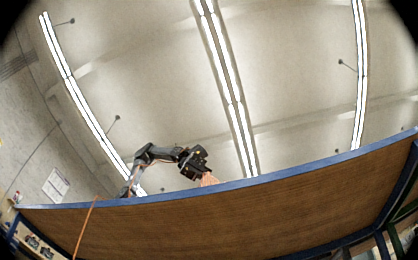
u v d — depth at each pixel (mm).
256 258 940
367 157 512
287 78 3220
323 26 2595
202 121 3767
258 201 618
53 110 3288
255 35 2816
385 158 517
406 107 3299
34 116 2748
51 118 3210
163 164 4424
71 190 3396
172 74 3232
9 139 2093
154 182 4790
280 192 593
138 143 4090
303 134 3900
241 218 678
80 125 3827
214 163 4379
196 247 837
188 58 3071
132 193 878
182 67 3161
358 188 605
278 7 2270
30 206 812
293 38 2792
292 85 3291
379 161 524
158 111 3648
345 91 3270
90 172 4133
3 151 1927
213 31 2211
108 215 706
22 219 879
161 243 826
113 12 2532
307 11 2482
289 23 2647
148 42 2621
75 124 3810
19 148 2301
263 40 2857
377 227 767
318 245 899
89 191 3930
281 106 3545
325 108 3517
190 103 3552
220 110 3627
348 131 3822
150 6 2532
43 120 2981
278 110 3596
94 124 3008
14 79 2226
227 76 2561
